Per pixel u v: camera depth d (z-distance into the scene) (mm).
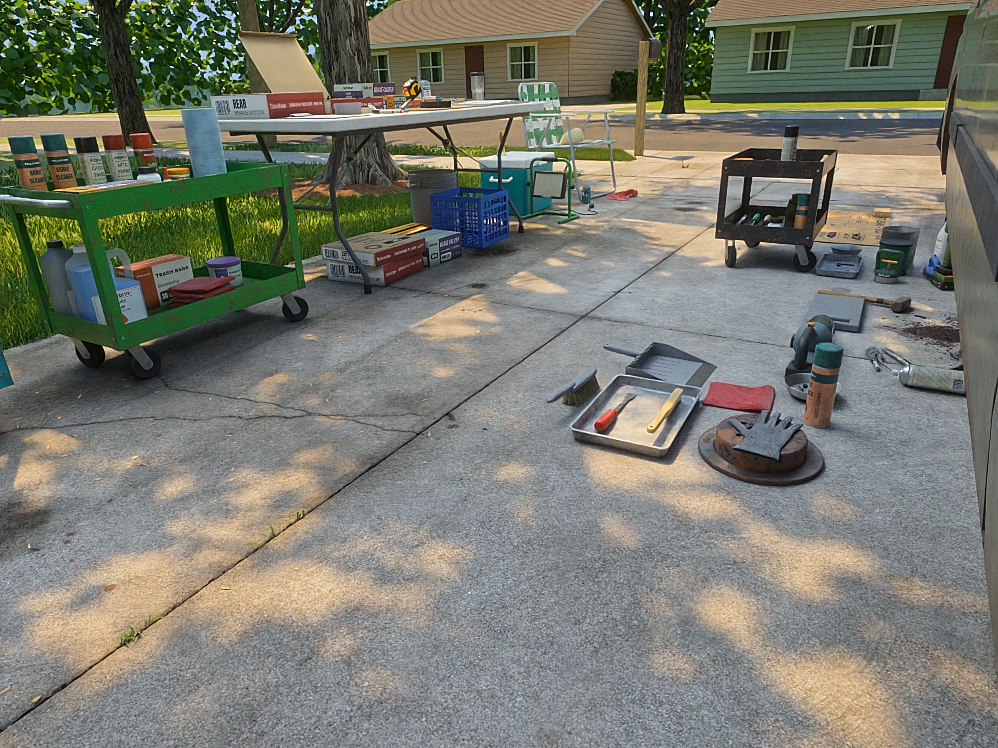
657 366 2132
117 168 2242
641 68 7732
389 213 4820
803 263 3092
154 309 2398
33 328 2576
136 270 2324
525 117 5193
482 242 3736
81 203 1852
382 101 3277
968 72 1442
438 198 3764
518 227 4111
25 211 2018
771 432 1586
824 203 3415
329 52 5772
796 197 3181
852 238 3690
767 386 1924
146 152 2304
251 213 4899
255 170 2329
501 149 3983
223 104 2826
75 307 2162
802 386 1939
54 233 4462
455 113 3194
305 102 2885
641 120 7940
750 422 1654
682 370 2096
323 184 6129
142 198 2001
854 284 2908
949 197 1498
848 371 2062
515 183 4554
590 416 1817
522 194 4567
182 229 4345
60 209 1915
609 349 2159
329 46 5752
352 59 5785
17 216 2086
